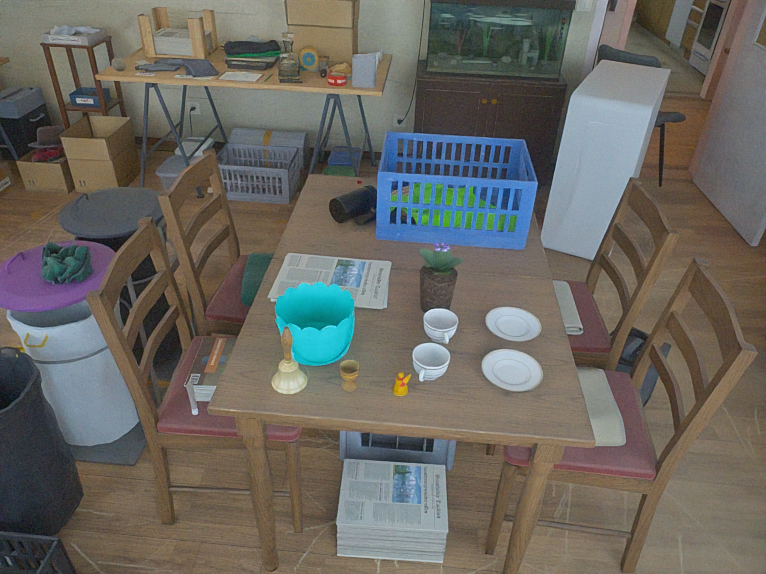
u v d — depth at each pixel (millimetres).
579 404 1364
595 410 1666
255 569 1796
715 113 4020
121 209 2186
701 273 1582
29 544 1639
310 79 3373
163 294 2350
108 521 1911
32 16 3994
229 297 2134
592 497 2042
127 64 3503
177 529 1896
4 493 1659
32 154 3801
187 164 3643
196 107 4246
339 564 1818
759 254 3414
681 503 2034
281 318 1386
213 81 3284
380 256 1857
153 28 3970
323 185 2258
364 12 3802
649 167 4393
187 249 1938
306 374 1416
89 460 2089
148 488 2016
